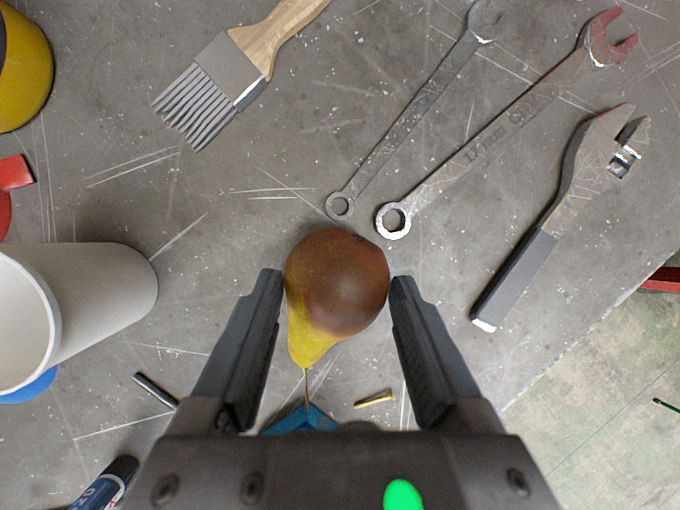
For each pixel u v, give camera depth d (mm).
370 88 161
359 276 111
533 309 186
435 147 168
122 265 147
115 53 153
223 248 171
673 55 166
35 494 189
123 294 141
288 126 162
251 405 83
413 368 97
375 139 165
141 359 179
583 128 163
